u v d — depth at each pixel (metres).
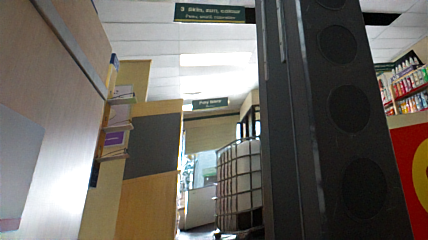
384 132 0.387
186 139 8.545
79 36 0.744
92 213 2.835
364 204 0.329
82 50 0.770
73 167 0.742
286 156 0.394
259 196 3.953
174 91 6.915
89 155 0.860
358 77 0.409
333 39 0.419
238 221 3.777
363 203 0.329
